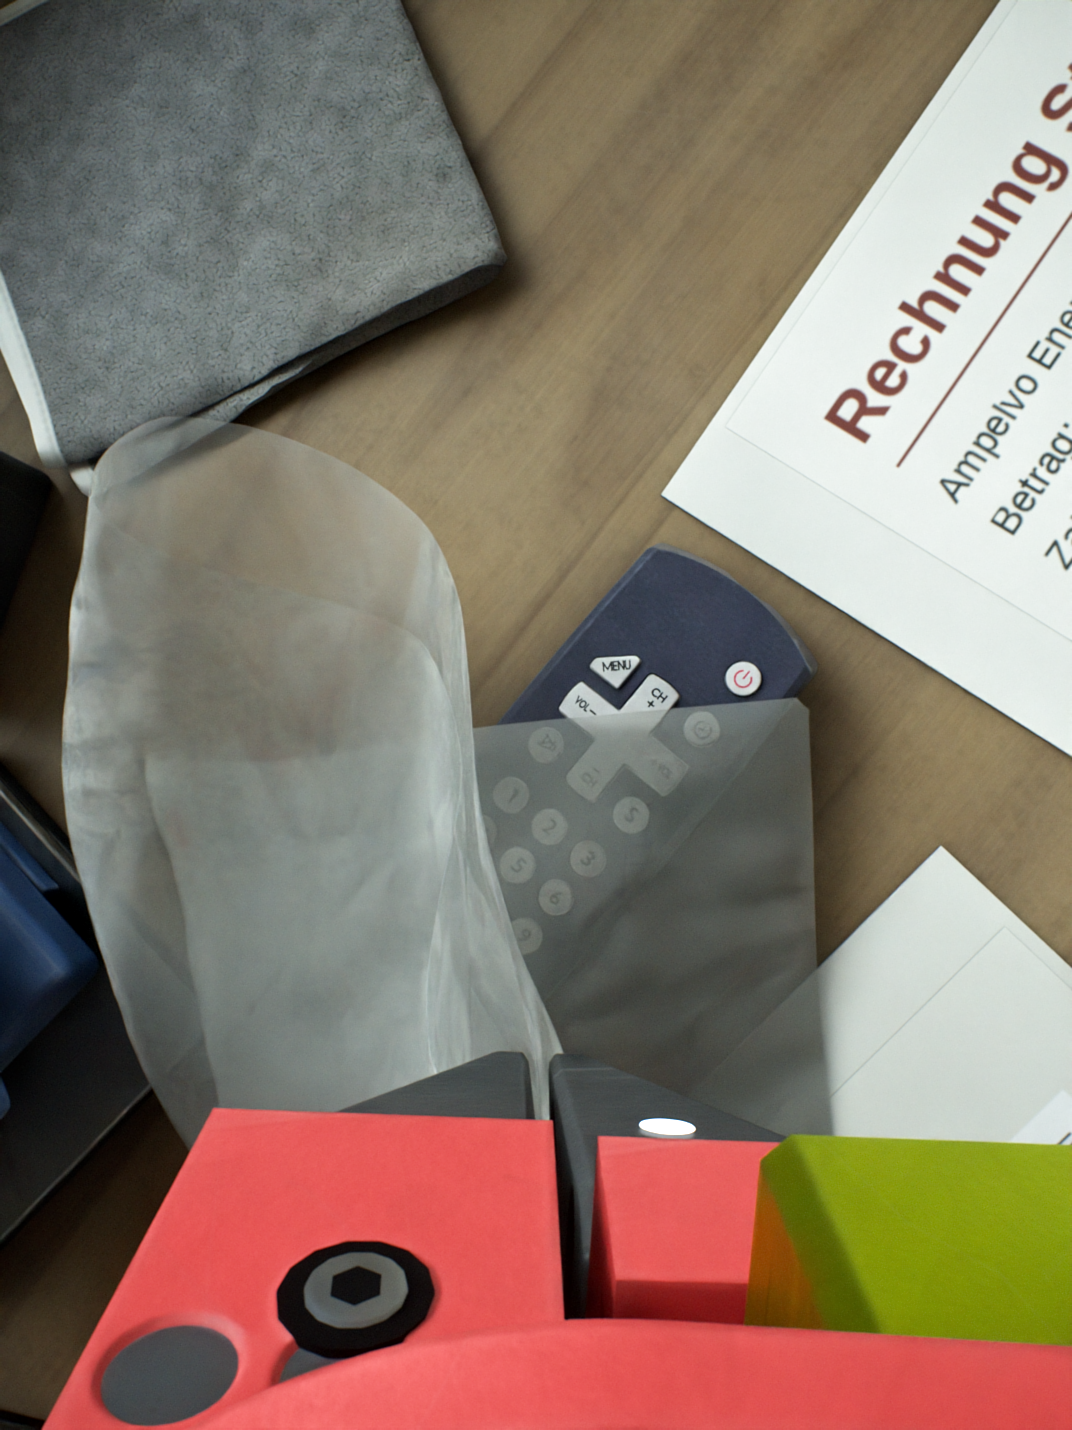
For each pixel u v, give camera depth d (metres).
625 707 0.233
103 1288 0.263
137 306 0.270
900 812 0.245
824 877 0.247
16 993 0.235
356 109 0.265
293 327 0.262
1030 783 0.242
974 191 0.251
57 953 0.236
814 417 0.252
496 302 0.266
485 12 0.271
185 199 0.270
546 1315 0.053
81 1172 0.265
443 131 0.261
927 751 0.245
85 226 0.273
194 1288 0.054
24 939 0.235
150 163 0.272
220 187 0.269
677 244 0.261
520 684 0.259
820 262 0.256
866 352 0.252
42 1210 0.266
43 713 0.275
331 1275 0.055
